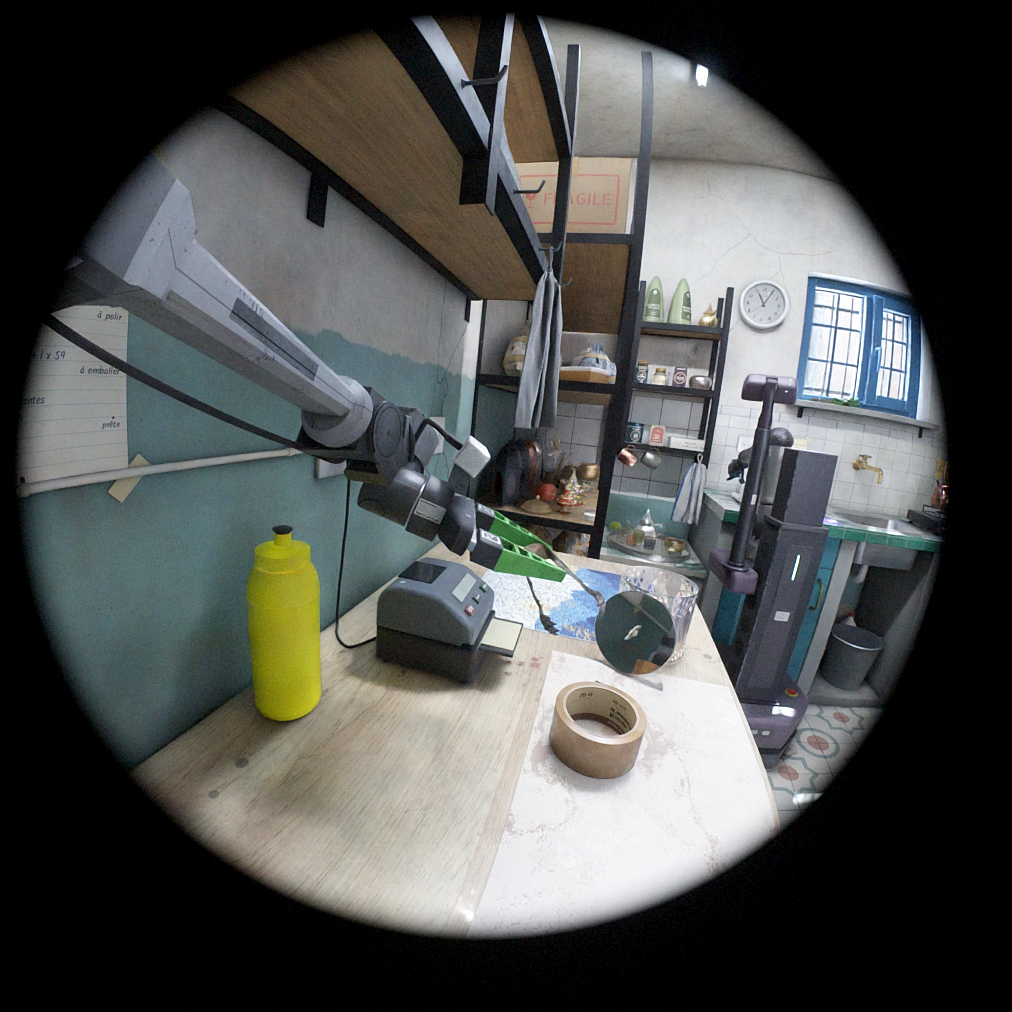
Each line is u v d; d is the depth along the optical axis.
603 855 0.293
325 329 0.516
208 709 0.405
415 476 0.393
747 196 1.832
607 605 0.593
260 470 0.448
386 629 0.526
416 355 0.771
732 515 1.596
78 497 0.265
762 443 1.233
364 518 0.677
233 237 0.360
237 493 0.420
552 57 0.571
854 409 1.765
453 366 0.959
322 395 0.265
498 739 0.424
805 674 1.604
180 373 0.337
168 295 0.153
